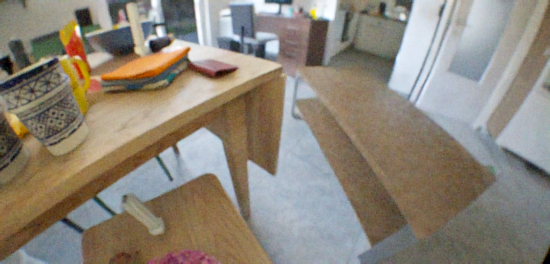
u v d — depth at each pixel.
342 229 0.747
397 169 0.516
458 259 0.514
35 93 0.100
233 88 0.288
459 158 0.537
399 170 0.512
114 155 0.164
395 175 0.496
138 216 0.266
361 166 0.874
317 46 2.056
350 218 0.791
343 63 2.849
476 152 1.123
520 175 0.825
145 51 0.447
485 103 1.256
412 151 0.583
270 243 0.702
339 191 0.926
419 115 0.799
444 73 1.396
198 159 1.090
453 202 0.388
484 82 1.181
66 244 0.513
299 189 0.942
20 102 0.089
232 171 0.532
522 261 0.351
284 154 1.156
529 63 0.736
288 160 1.114
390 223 0.608
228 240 0.340
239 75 0.327
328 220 0.790
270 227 0.765
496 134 1.077
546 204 0.526
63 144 0.140
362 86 1.047
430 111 1.667
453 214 0.357
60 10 1.046
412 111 0.829
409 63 1.715
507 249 0.445
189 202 0.407
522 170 0.863
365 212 0.662
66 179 0.121
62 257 0.458
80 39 0.318
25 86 0.090
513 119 0.880
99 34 0.376
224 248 0.325
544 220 0.448
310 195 0.910
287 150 1.186
